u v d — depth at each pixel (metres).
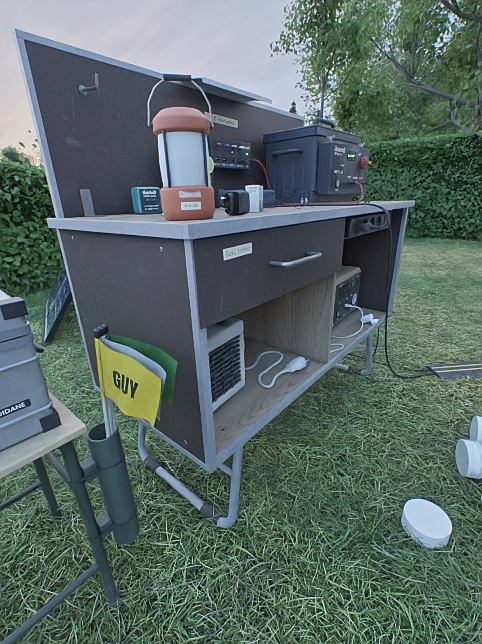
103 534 0.590
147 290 0.553
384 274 1.299
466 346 1.658
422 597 0.642
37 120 0.643
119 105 0.757
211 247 0.468
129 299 0.605
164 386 0.498
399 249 1.232
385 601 0.642
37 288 2.850
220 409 0.758
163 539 0.773
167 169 0.468
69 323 2.171
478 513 0.795
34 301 2.651
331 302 0.875
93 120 0.722
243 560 0.720
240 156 1.040
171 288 0.504
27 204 2.634
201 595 0.656
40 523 0.821
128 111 0.776
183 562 0.704
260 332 1.086
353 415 1.179
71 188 0.719
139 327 0.613
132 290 0.587
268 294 0.608
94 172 0.748
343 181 1.081
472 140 4.470
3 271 2.594
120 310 0.644
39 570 0.716
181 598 0.649
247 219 0.496
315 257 0.632
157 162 0.864
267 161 1.129
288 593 0.660
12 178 2.525
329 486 0.899
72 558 0.738
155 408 0.459
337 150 1.006
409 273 3.171
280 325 1.019
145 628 0.613
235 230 0.481
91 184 0.749
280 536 0.771
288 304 0.973
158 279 0.521
